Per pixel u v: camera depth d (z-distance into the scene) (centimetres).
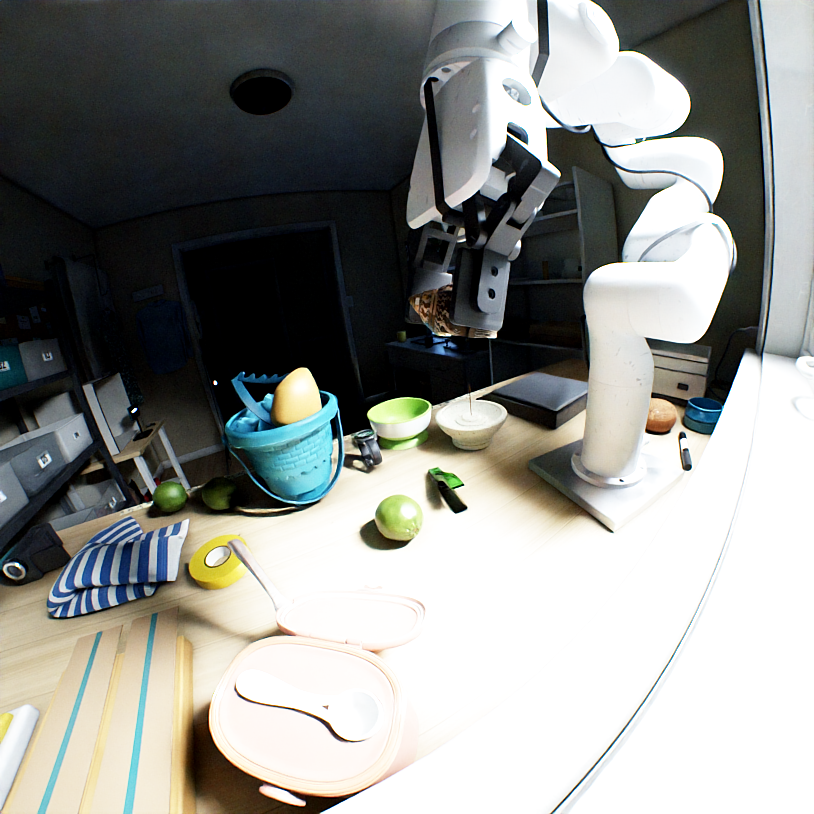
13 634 16.7
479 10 10.1
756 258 74.3
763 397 22.7
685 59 59.6
